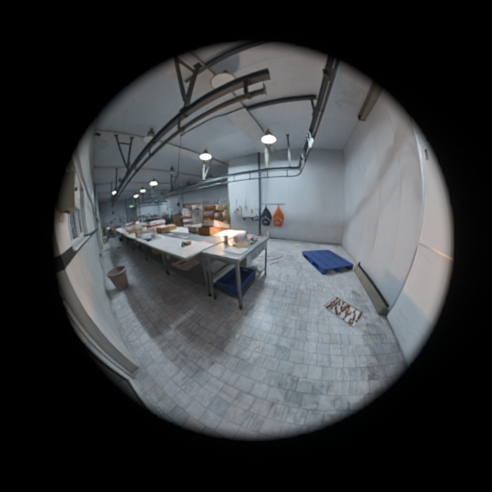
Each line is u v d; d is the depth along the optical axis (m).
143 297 1.559
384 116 0.697
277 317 1.458
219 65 0.665
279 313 1.528
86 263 0.640
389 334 0.691
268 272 2.690
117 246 4.464
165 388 0.417
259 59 0.595
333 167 3.767
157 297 1.650
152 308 1.381
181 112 0.883
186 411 0.278
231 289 1.692
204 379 0.623
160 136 1.137
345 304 1.435
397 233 1.155
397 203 1.113
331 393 0.403
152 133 1.890
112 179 3.719
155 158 3.655
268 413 0.347
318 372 0.647
